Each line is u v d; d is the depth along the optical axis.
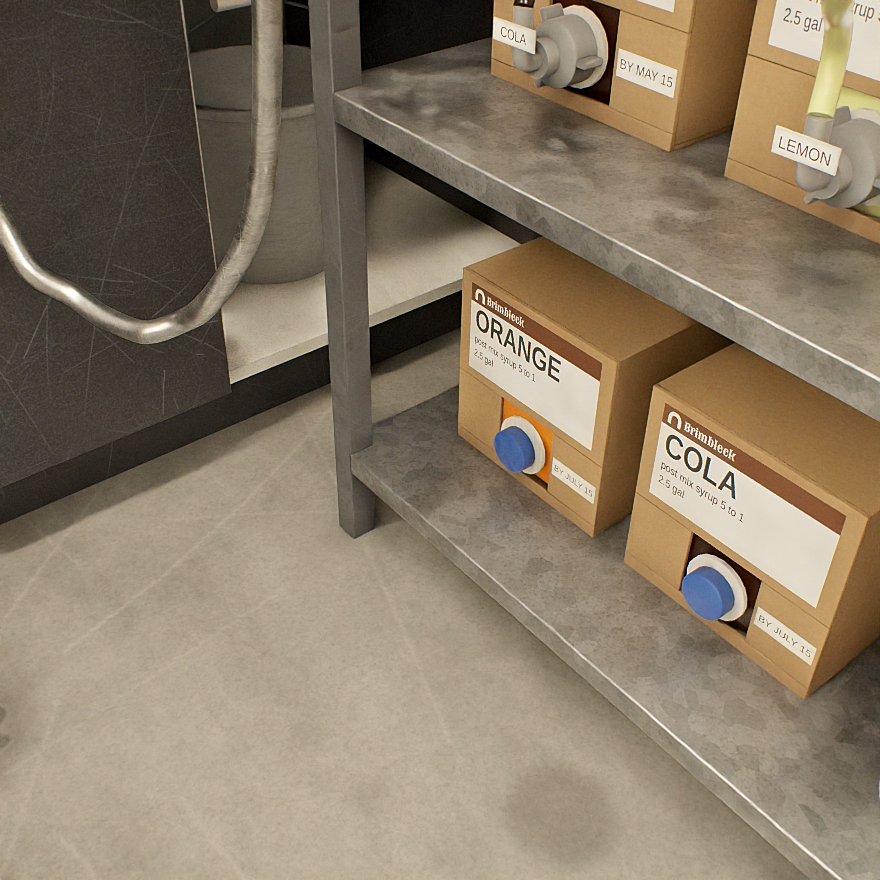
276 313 1.325
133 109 0.975
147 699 1.010
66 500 1.227
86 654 1.052
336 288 0.993
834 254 0.670
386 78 0.899
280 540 1.180
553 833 0.907
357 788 0.939
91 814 0.916
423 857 0.888
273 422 1.345
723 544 0.875
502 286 0.987
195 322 0.824
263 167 0.722
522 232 1.461
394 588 1.126
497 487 1.071
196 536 1.183
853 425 0.830
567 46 0.785
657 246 0.676
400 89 0.880
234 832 0.904
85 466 1.227
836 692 0.877
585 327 0.934
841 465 0.791
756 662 0.899
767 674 0.891
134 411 1.144
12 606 1.099
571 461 0.996
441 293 1.387
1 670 1.035
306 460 1.288
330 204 0.943
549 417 0.996
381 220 1.521
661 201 0.725
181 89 0.995
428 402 1.181
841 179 0.633
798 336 0.597
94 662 1.044
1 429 1.053
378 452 1.112
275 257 1.354
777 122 0.706
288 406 1.372
